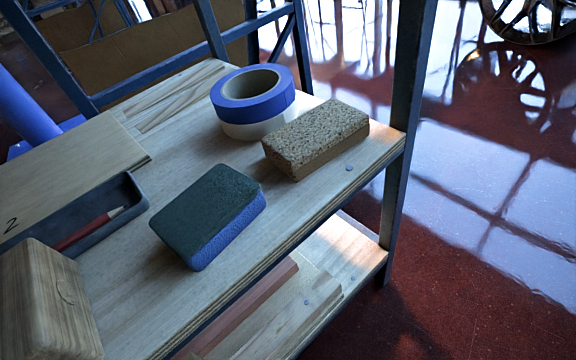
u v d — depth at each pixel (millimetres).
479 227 687
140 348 213
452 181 796
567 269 583
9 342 172
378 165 311
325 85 1295
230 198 259
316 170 308
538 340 513
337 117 317
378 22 1684
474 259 637
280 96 340
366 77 1274
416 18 240
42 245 241
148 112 482
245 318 461
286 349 420
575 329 511
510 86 1033
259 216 280
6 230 322
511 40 1235
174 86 522
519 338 521
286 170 299
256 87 415
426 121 992
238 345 437
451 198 759
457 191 770
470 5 1599
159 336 217
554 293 559
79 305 224
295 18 832
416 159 880
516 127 888
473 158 837
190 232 241
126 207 321
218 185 274
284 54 1625
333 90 1252
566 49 1123
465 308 573
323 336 592
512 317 546
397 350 548
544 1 1456
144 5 3538
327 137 296
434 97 1077
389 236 483
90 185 350
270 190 301
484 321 551
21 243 231
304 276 494
